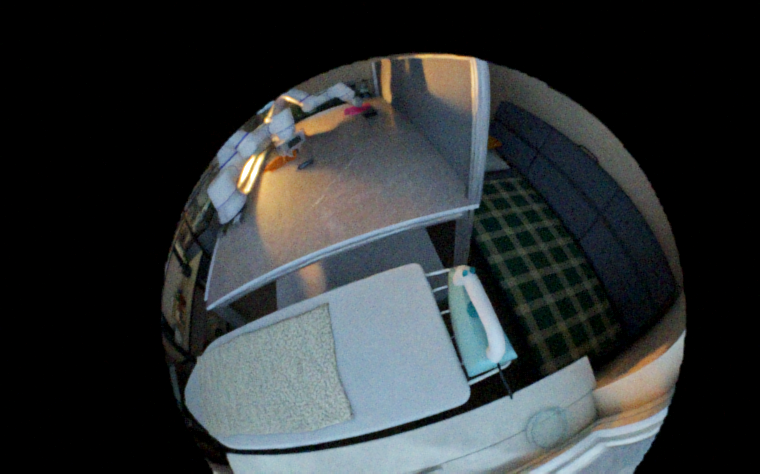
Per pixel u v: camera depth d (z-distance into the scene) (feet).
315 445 4.198
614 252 3.334
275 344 2.046
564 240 4.127
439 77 1.785
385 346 2.015
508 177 4.940
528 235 4.179
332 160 3.326
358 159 3.246
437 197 2.757
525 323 3.557
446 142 2.761
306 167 3.345
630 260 3.068
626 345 4.464
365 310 2.146
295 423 1.762
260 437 1.712
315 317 2.124
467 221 3.010
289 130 2.461
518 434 1.760
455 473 1.673
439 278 4.680
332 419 1.779
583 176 3.432
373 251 5.008
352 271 4.850
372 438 4.341
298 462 1.716
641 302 2.926
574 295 3.681
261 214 2.964
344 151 3.419
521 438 1.744
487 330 1.621
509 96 4.547
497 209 4.446
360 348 2.018
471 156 2.133
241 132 1.598
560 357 3.311
